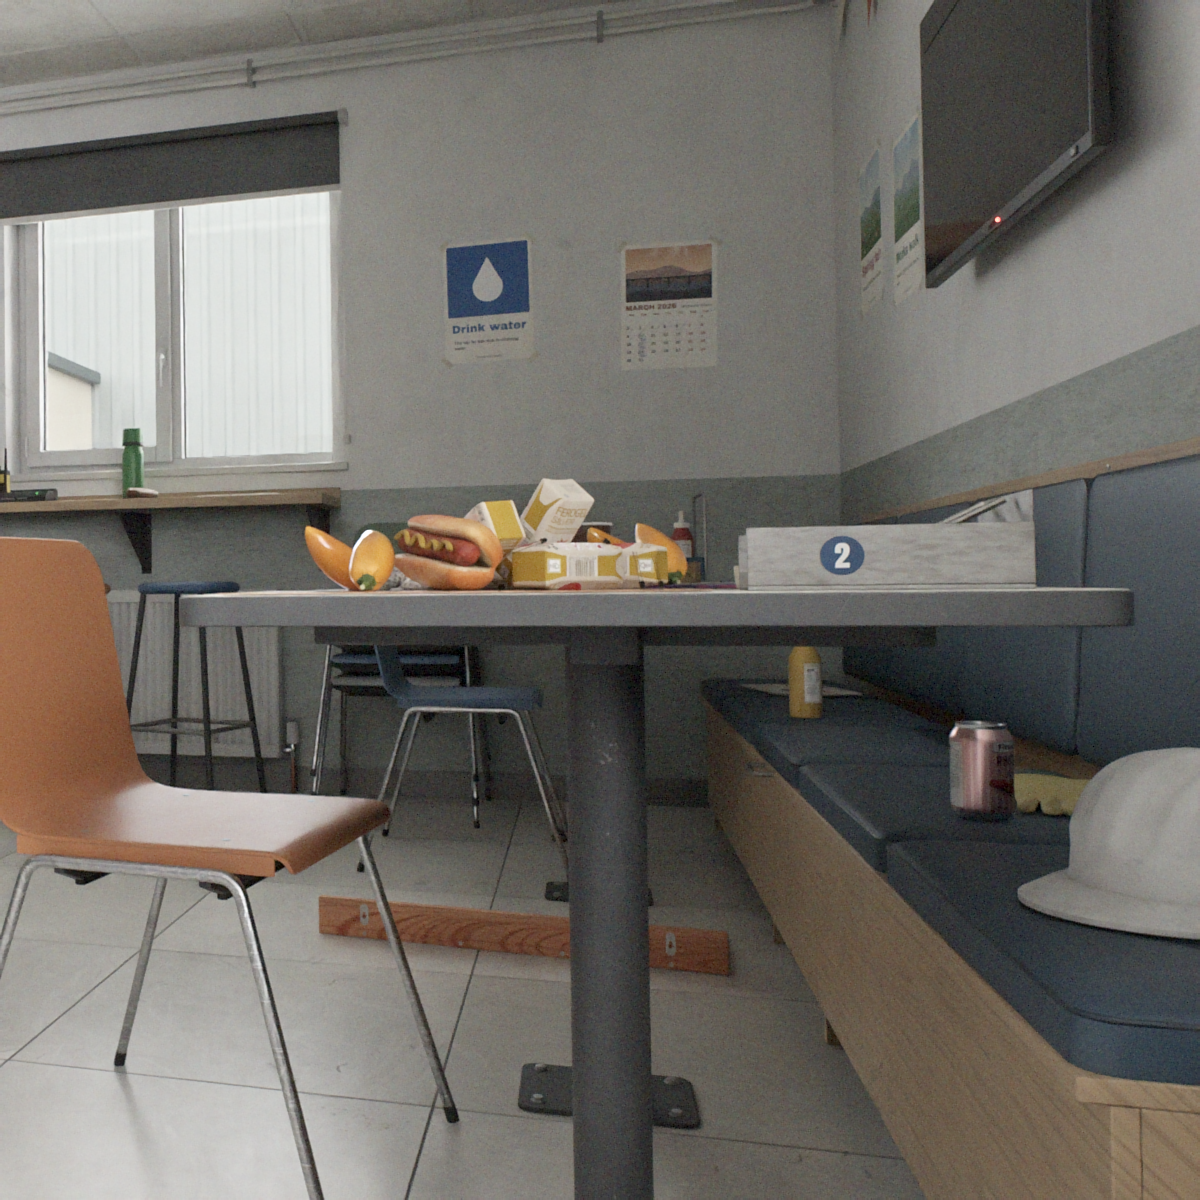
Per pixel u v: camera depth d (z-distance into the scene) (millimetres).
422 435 4612
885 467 3567
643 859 1207
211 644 4733
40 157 5047
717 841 3746
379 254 4670
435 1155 1718
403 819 4146
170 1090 1947
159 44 4747
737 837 3163
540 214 4501
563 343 4471
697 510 4332
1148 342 1898
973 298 2740
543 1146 1741
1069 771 2205
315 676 4716
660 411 4372
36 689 1785
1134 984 948
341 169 4649
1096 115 1871
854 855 1657
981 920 1157
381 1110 1865
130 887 3255
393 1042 2140
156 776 4882
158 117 4935
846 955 1830
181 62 4907
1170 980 956
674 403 4359
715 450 4318
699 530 4329
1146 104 1890
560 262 4479
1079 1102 959
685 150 4361
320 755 4169
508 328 4527
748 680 3800
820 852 2023
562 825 3726
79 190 4995
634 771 1202
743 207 4304
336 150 4692
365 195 4689
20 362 5229
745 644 1176
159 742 4787
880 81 3546
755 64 4300
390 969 2543
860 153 3814
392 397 4647
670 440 4361
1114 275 2014
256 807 1786
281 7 4451
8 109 5060
